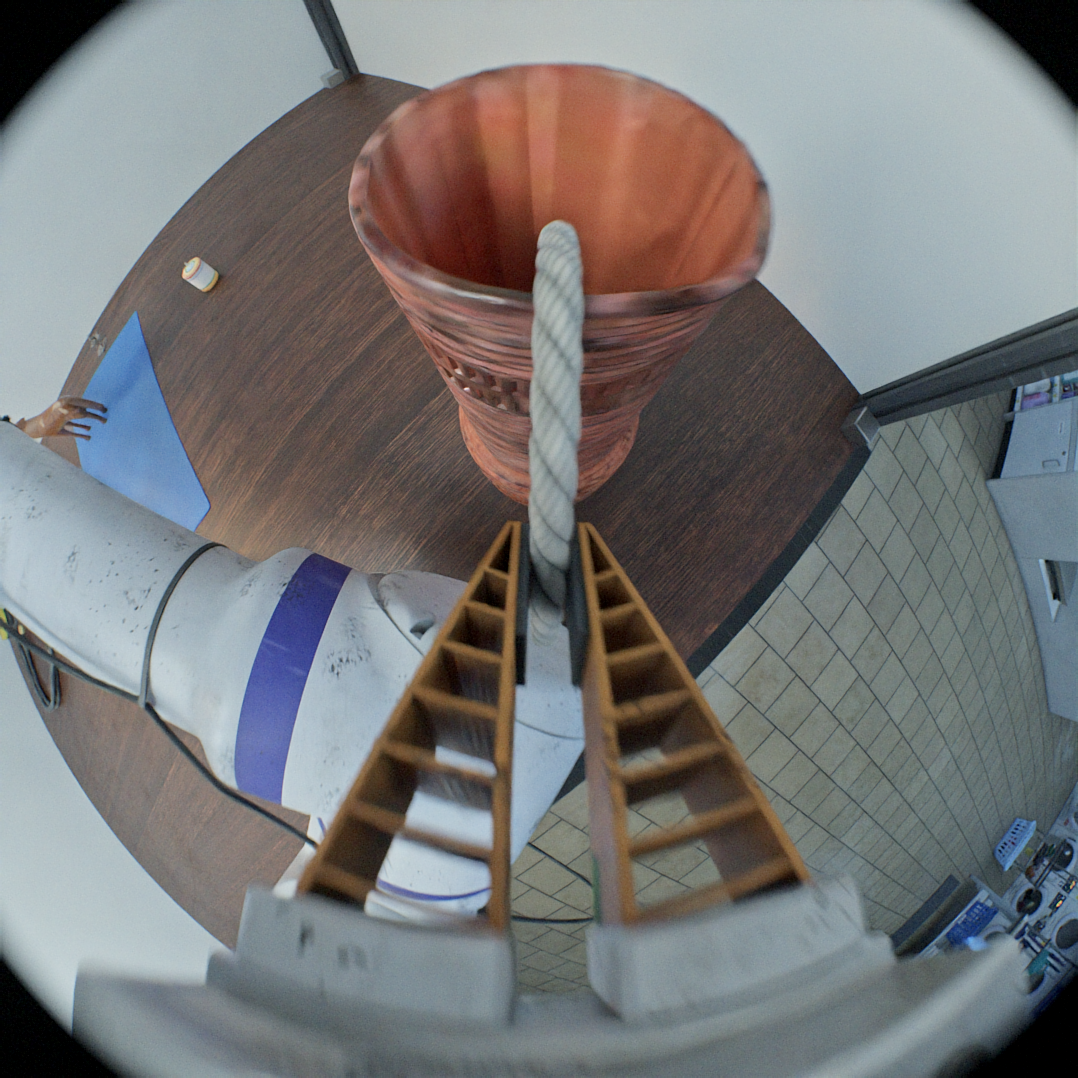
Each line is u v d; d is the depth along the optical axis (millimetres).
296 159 422
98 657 117
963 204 129
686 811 1322
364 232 68
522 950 1345
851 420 423
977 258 157
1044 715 1360
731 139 68
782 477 445
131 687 127
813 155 216
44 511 105
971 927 1027
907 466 1289
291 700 145
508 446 208
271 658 147
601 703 55
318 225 429
